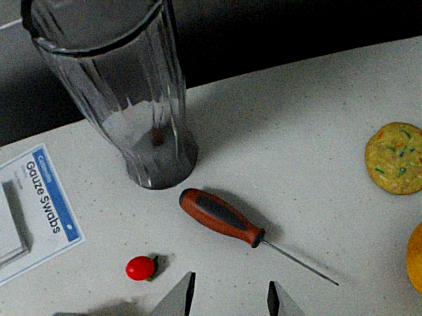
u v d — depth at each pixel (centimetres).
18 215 44.7
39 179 45.0
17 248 43.2
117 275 42.9
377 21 46.3
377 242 40.9
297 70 43.8
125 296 42.6
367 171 41.8
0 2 36.9
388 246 40.8
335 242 41.3
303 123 43.0
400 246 40.7
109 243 43.4
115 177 44.2
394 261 40.5
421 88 42.4
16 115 48.4
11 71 41.8
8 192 45.2
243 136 43.5
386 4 43.8
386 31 48.2
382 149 40.9
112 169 44.3
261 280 41.5
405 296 40.1
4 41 38.0
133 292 42.5
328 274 41.0
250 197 42.6
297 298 41.0
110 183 44.2
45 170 45.0
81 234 43.7
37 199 44.7
